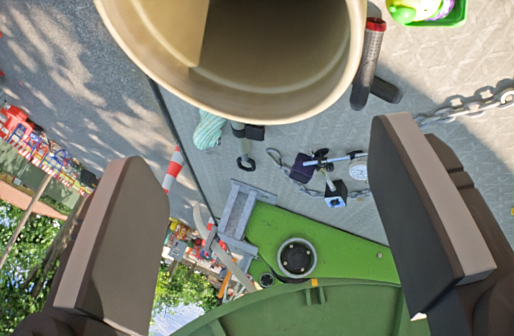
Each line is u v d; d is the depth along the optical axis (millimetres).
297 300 1129
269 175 964
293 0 342
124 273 51
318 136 655
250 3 349
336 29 248
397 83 430
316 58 278
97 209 52
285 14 340
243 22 345
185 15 312
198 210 2441
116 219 52
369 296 1130
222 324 1086
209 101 325
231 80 332
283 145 754
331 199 778
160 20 292
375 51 356
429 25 279
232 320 1093
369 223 998
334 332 1071
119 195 54
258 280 3025
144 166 66
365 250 1115
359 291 1141
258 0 351
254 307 1117
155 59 301
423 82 404
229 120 747
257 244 1127
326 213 1074
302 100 277
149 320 56
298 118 275
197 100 323
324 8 290
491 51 304
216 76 332
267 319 1096
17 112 5638
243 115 316
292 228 1155
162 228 70
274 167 894
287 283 1097
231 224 1147
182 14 309
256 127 658
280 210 1187
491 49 301
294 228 1155
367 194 809
